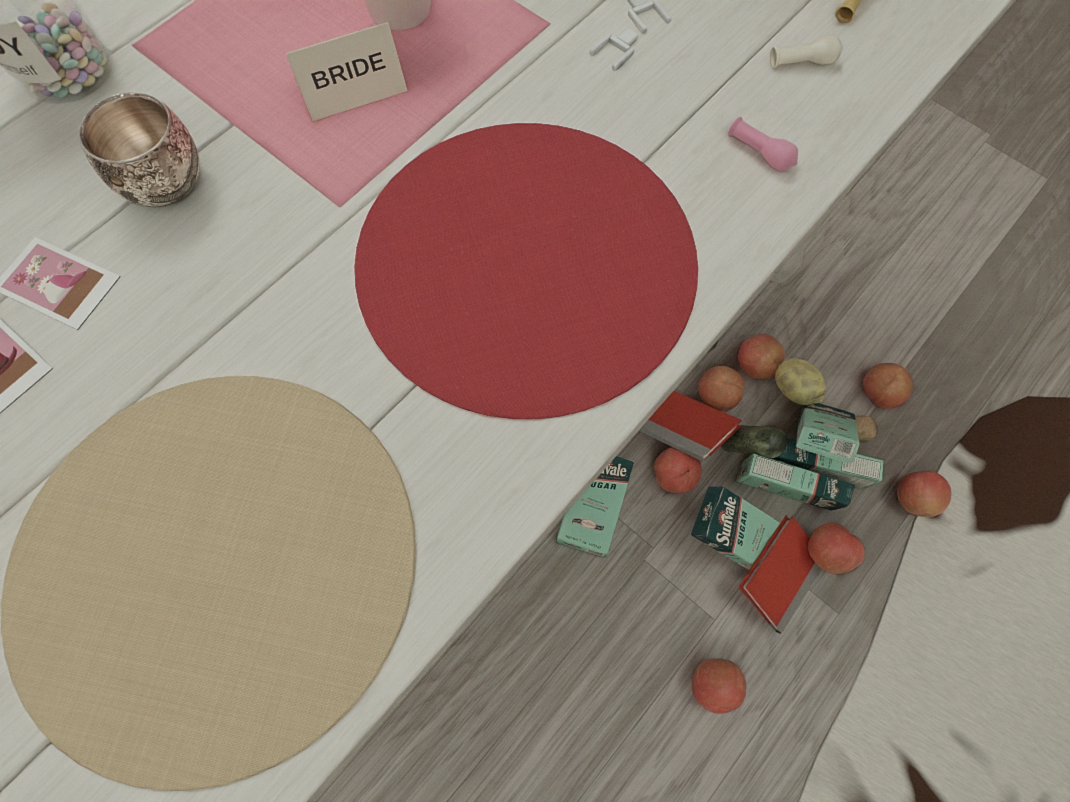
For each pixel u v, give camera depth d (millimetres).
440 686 1170
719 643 1198
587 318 570
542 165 624
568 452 533
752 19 694
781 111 653
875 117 651
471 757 1132
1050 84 1649
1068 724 1152
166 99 651
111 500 513
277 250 594
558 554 1249
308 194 615
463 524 513
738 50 679
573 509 1234
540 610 1215
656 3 692
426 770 1125
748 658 1190
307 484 519
